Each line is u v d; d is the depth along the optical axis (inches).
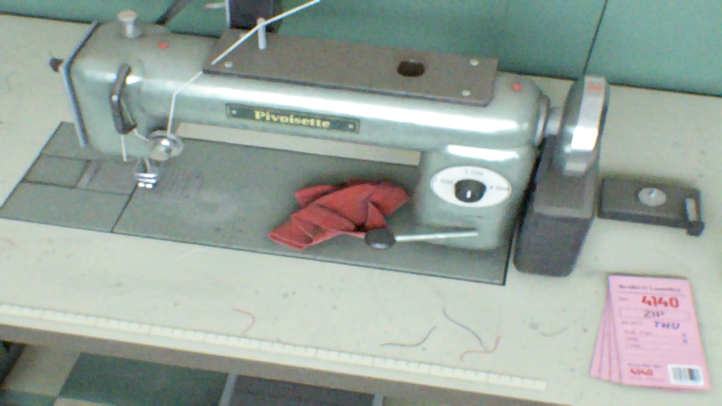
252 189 44.74
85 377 70.15
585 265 42.08
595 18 48.47
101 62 36.98
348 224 42.36
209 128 47.73
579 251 39.82
